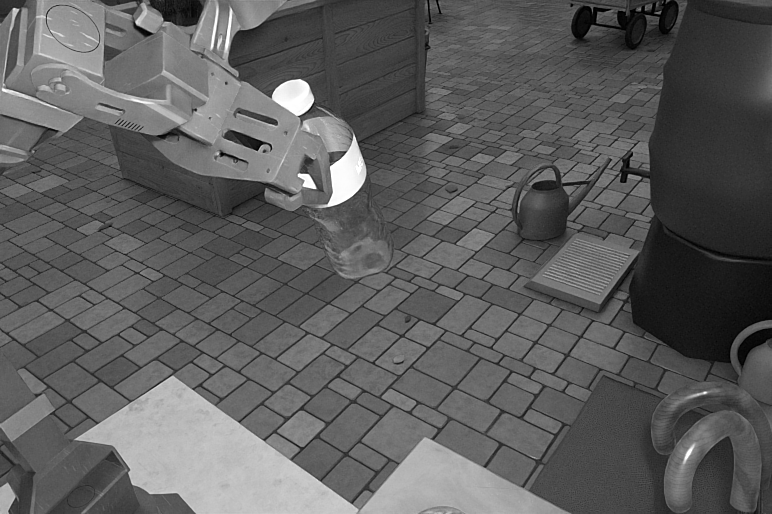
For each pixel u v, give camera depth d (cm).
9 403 59.6
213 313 220.8
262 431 174.6
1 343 210.8
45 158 342.5
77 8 32.3
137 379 193.9
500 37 529.1
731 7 148.1
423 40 363.2
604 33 528.9
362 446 169.0
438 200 286.3
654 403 177.2
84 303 228.3
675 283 191.3
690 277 186.4
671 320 195.5
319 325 213.1
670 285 193.0
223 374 194.5
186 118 35.4
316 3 285.4
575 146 332.4
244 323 215.6
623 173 206.4
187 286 235.6
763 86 148.2
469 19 589.0
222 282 236.7
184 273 243.0
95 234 270.3
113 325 216.8
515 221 251.7
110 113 34.1
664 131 175.8
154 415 92.1
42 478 60.3
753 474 63.7
